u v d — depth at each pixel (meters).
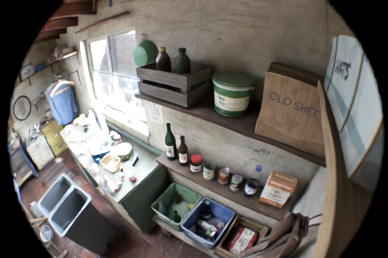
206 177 1.104
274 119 0.550
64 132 1.852
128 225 1.828
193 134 1.177
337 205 0.087
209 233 1.363
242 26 0.626
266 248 0.511
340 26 0.353
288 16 0.482
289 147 0.557
